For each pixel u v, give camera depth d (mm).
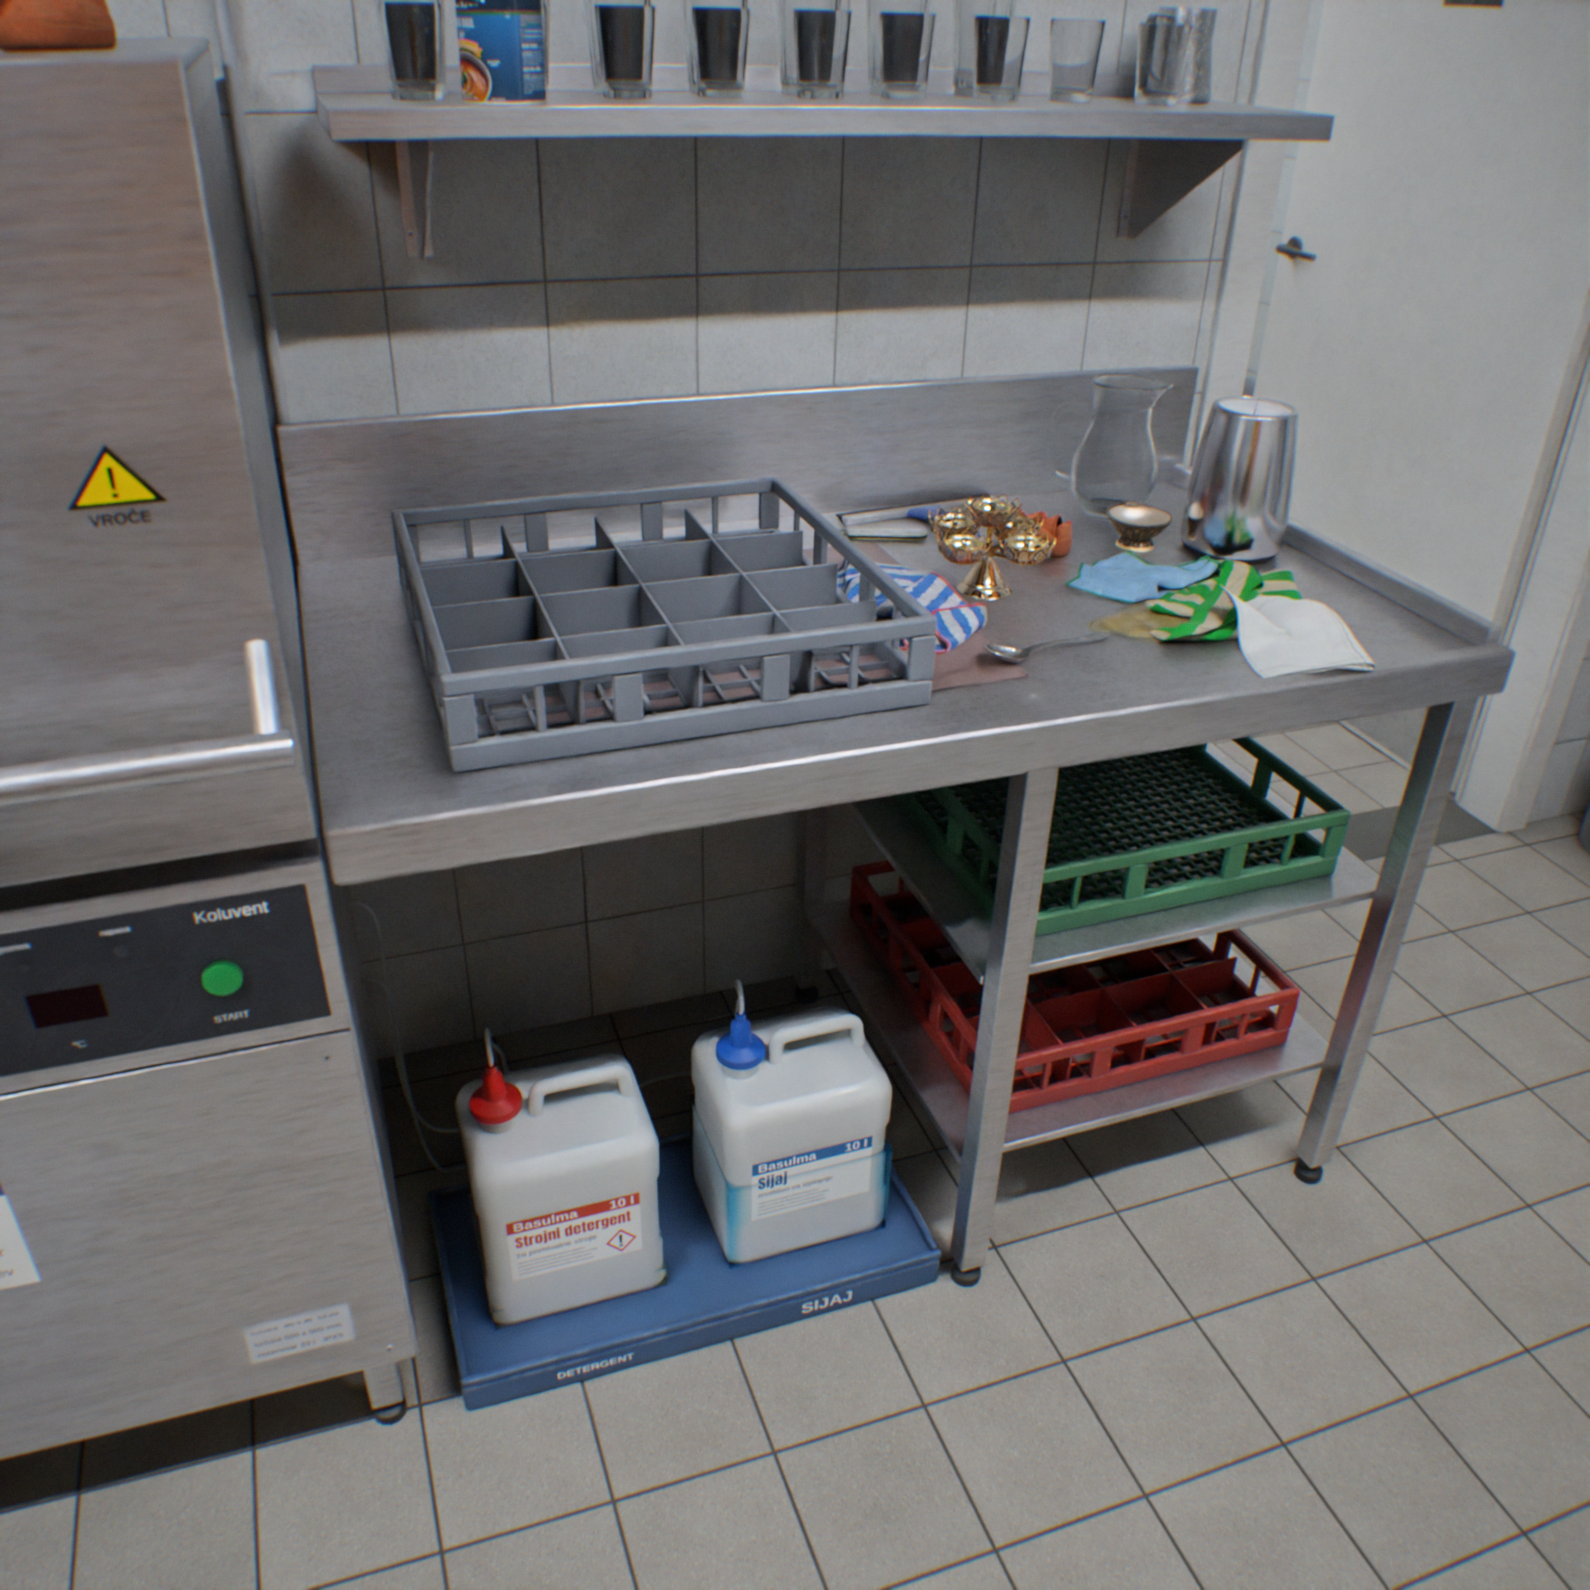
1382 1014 2354
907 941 1987
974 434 1960
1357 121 2938
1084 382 1979
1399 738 3129
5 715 1013
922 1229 1840
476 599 1572
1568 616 2639
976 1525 1536
